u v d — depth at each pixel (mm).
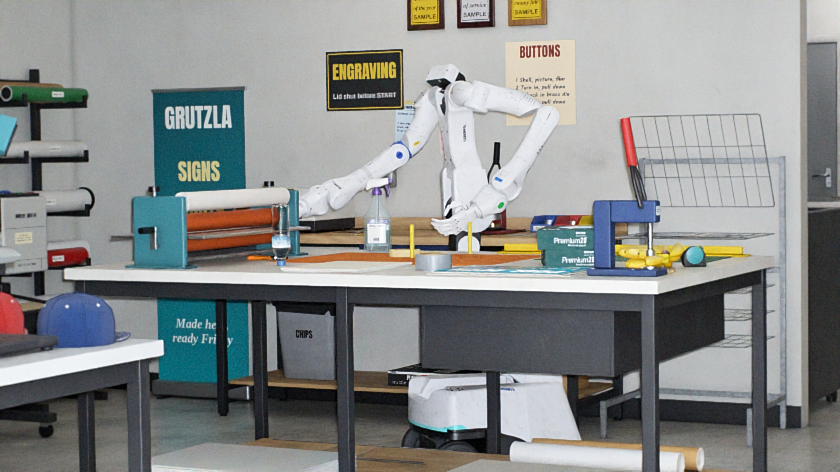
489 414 6556
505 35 8663
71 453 7711
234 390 9233
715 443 7733
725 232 8155
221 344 8710
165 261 5910
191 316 9381
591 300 5186
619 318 5267
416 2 8845
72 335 4106
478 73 8736
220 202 6083
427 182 8889
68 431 8319
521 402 6794
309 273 5572
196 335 9373
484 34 8712
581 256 5621
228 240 6241
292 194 6518
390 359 9030
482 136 8743
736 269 5730
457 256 6311
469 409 6708
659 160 8294
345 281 5500
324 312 8652
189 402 9219
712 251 6139
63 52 9742
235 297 5725
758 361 6098
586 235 5612
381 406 8979
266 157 9294
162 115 9399
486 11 8680
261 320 6972
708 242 8263
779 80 8078
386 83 8959
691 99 8265
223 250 6394
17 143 8919
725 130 8201
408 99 8913
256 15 9279
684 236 7866
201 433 8205
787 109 8069
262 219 6439
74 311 4114
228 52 9365
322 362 8697
